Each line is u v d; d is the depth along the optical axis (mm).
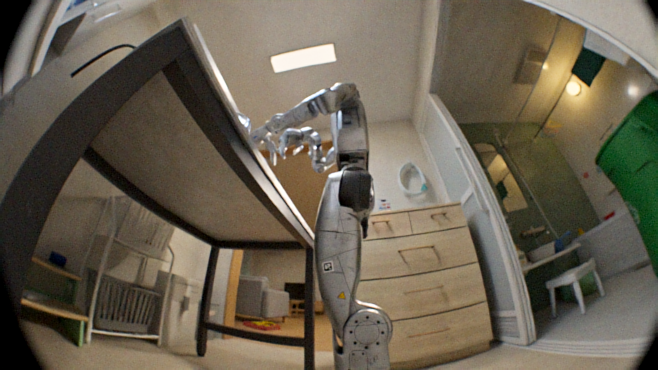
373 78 1841
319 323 2872
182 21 191
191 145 413
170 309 743
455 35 1284
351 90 648
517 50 1260
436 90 1578
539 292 933
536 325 631
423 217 1113
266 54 1575
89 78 491
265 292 2482
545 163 1581
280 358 911
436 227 1061
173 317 739
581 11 176
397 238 1066
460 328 712
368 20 1364
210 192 598
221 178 533
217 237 1021
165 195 616
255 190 508
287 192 3781
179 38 202
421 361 681
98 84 96
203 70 268
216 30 1298
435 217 1098
